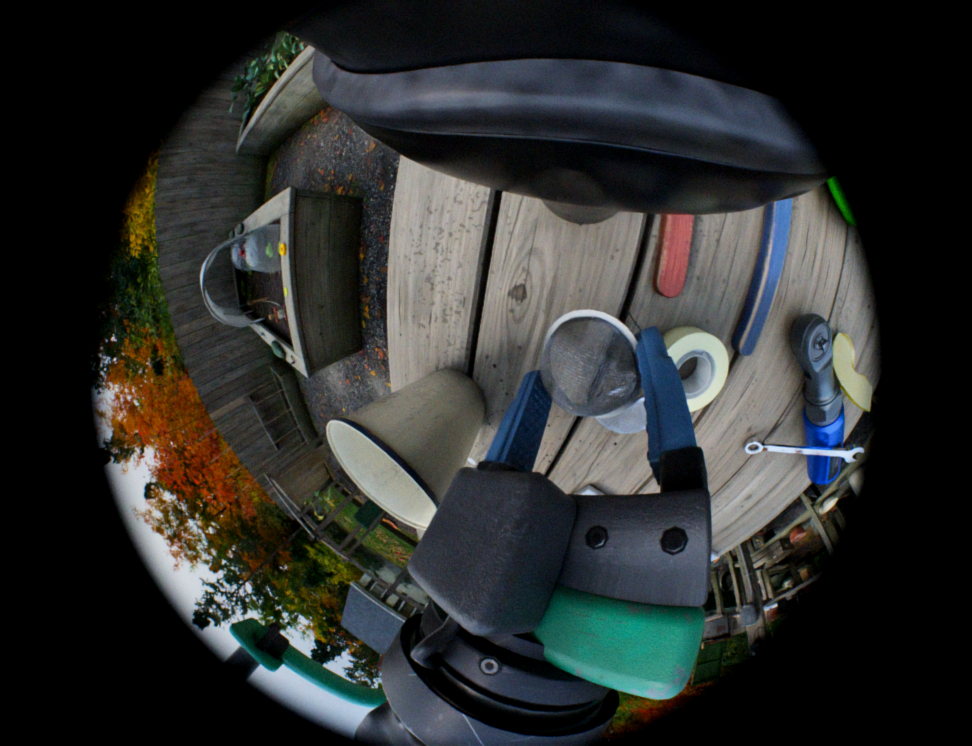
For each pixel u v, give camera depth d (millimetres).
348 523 8059
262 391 2281
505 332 155
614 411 85
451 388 156
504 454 79
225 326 1569
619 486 169
